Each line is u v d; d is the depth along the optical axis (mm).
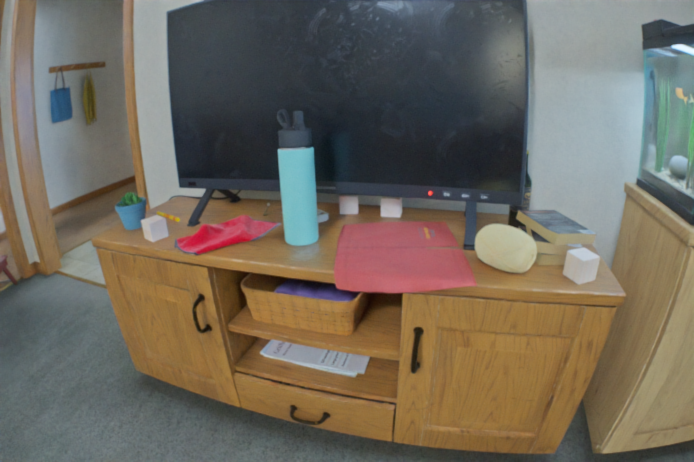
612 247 980
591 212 970
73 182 3438
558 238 696
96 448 846
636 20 727
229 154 1027
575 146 925
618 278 872
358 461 902
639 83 795
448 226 957
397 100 853
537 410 738
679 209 575
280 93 925
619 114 849
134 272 936
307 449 945
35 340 1302
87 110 3416
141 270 923
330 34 838
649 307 664
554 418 727
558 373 695
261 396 955
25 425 837
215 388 1006
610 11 749
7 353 1171
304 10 831
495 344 709
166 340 997
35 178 1782
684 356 579
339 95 887
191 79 979
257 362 988
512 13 703
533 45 865
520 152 812
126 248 910
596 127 886
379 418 862
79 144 3450
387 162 913
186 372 1031
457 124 834
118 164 4080
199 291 878
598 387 872
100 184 3834
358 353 842
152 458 859
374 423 874
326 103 903
